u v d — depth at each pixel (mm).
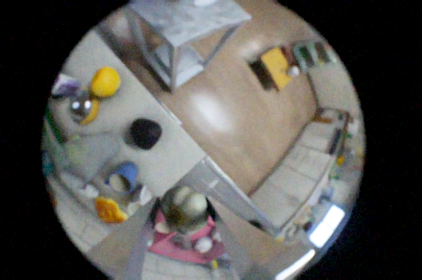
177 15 238
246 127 1370
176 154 360
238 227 58
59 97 169
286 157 1575
